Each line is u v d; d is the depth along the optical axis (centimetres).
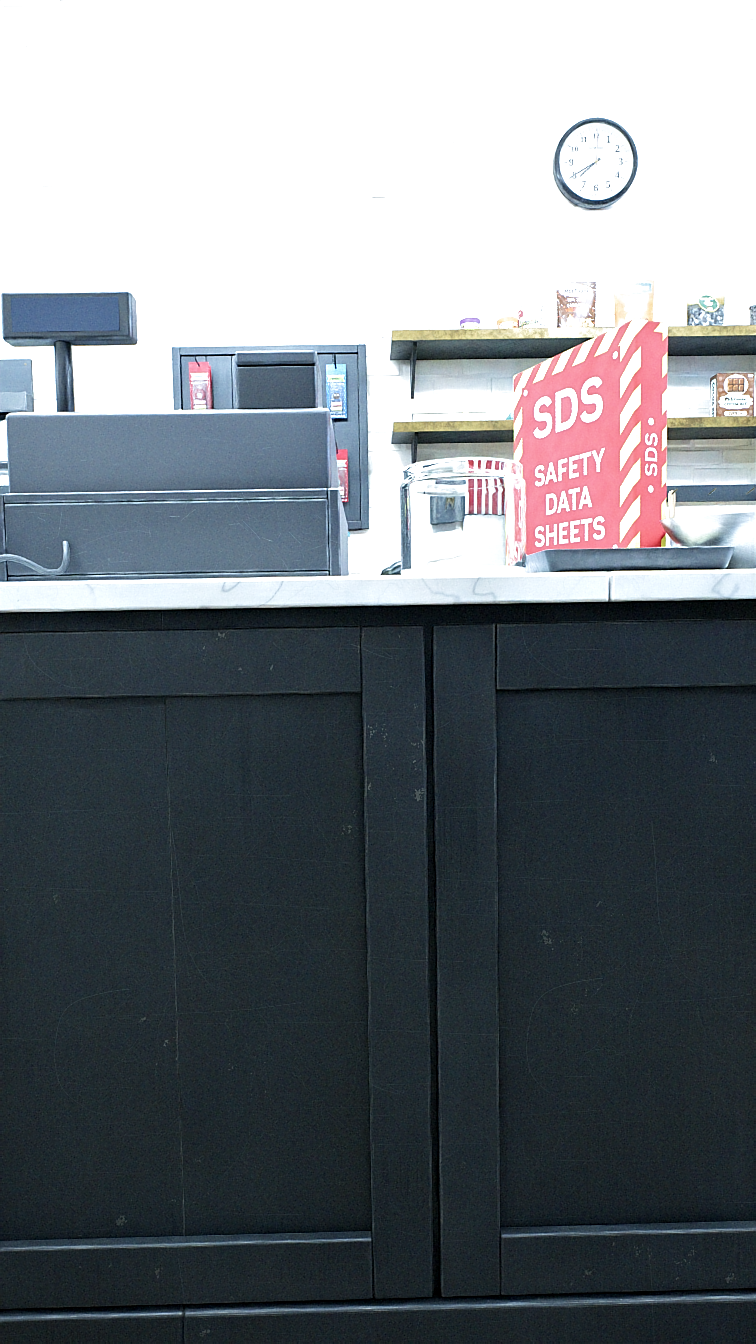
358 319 286.0
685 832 84.6
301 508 93.1
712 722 83.8
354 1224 87.1
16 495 92.6
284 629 81.2
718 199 284.7
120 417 94.1
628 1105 86.6
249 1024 85.4
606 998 85.7
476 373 287.5
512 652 81.6
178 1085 85.8
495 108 281.2
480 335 262.2
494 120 281.5
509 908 84.9
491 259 285.1
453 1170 85.4
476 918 83.5
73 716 82.9
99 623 82.3
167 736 83.2
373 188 281.0
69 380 97.0
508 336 262.4
